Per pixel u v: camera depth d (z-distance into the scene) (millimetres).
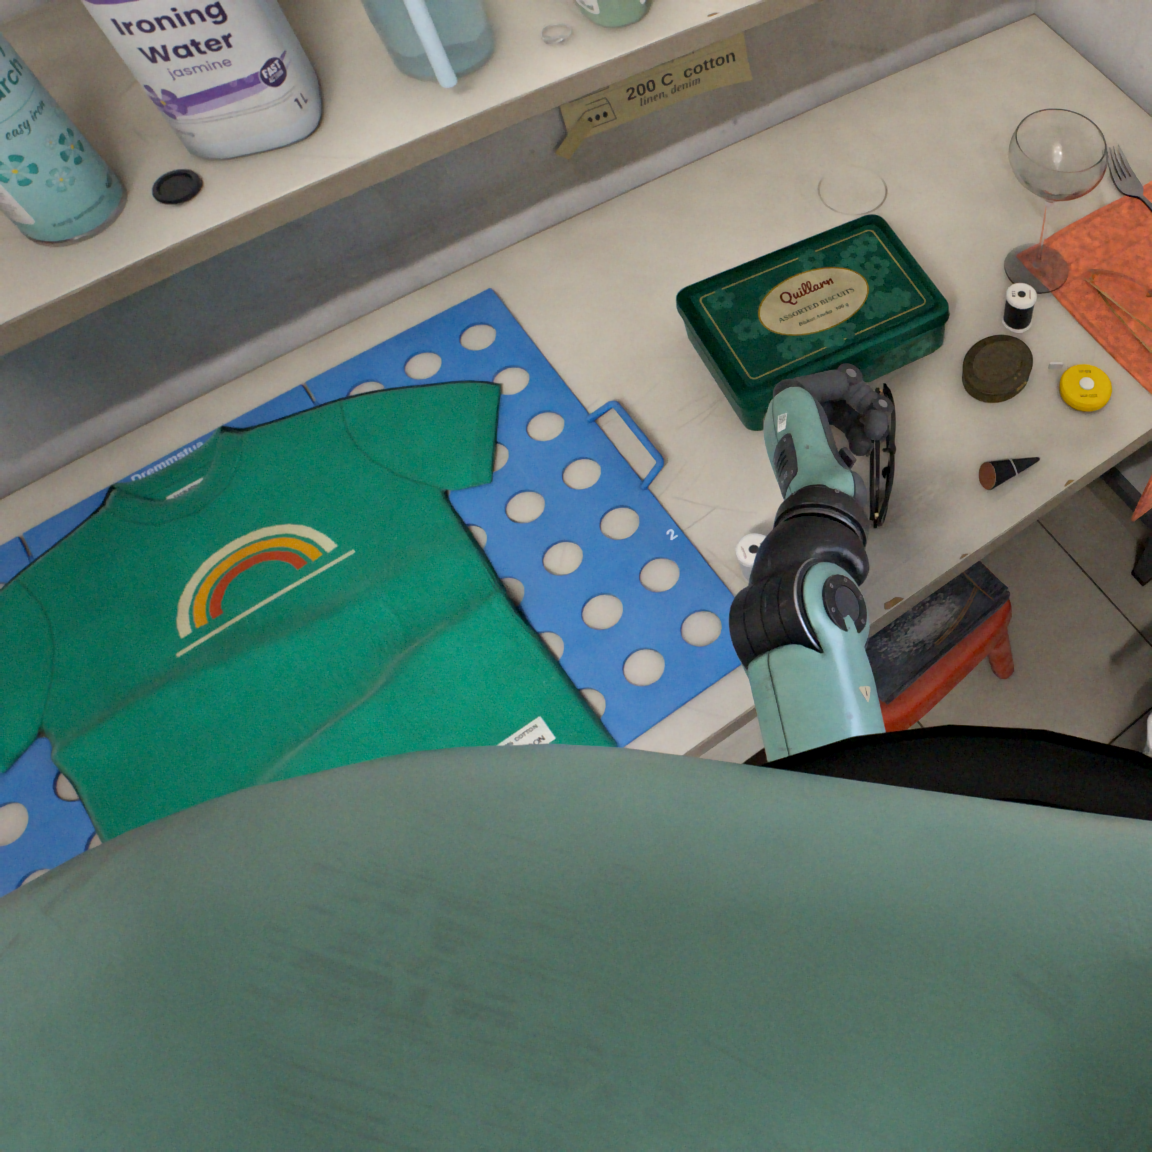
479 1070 57
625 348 974
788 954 63
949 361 1024
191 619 787
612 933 62
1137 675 1780
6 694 737
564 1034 59
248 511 835
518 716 797
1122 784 154
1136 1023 64
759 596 647
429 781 68
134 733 737
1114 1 1194
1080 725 1723
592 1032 59
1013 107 1203
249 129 558
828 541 674
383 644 804
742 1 693
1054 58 1254
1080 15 1251
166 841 62
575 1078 58
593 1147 57
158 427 864
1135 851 75
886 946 65
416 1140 55
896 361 993
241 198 560
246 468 851
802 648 627
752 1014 61
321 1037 57
